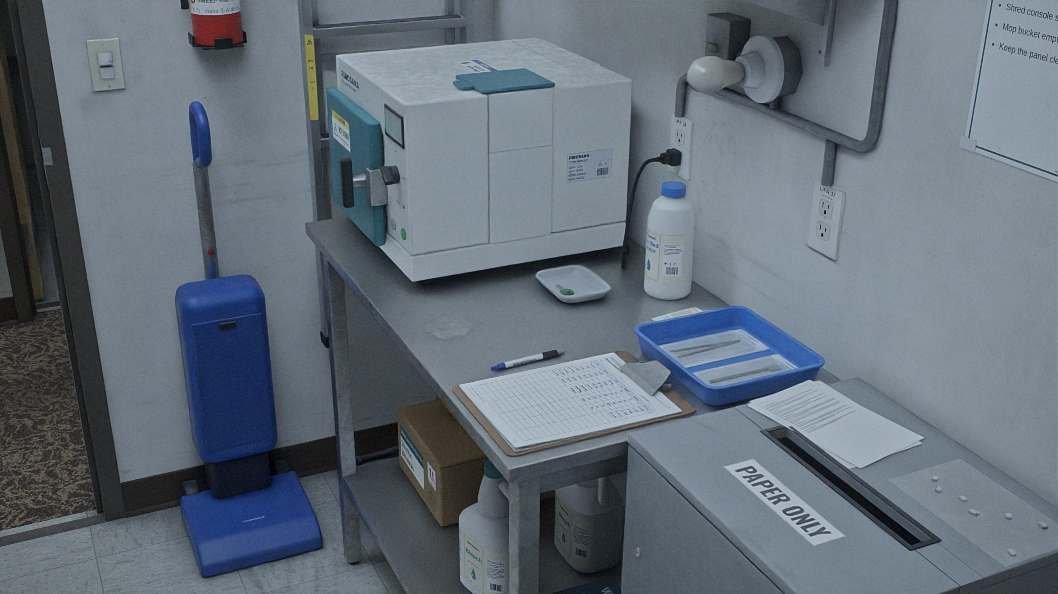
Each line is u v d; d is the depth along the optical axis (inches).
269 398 112.60
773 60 72.41
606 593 85.80
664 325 78.11
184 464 119.94
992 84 59.57
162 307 112.54
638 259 92.15
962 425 65.78
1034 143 57.79
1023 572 55.73
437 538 99.03
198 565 110.86
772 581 55.28
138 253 109.52
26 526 117.33
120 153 105.33
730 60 77.70
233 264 113.98
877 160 68.46
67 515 119.13
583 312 82.93
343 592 108.34
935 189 64.58
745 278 83.08
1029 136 57.99
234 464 115.39
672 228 82.53
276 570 111.24
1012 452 62.69
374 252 92.97
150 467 118.42
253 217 113.03
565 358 76.35
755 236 81.08
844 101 70.22
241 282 109.04
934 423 67.84
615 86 86.76
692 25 83.76
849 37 68.86
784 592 54.23
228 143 109.22
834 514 59.07
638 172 87.00
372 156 86.20
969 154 61.87
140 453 117.36
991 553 56.19
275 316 118.02
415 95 82.19
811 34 71.95
